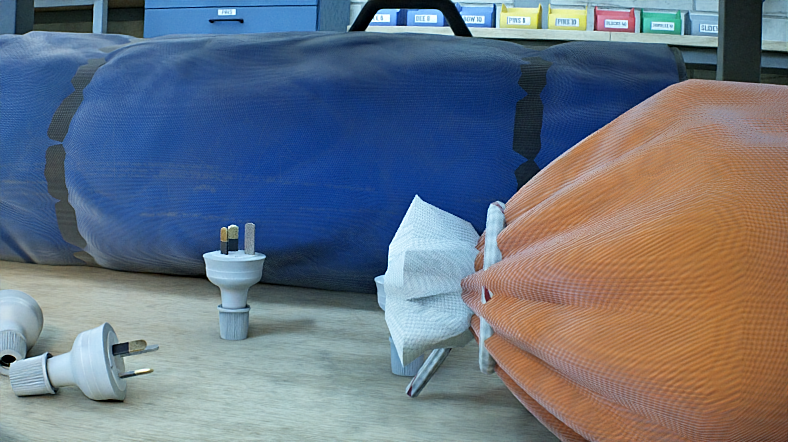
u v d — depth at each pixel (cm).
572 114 61.5
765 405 23.5
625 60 64.0
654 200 27.6
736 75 90.0
